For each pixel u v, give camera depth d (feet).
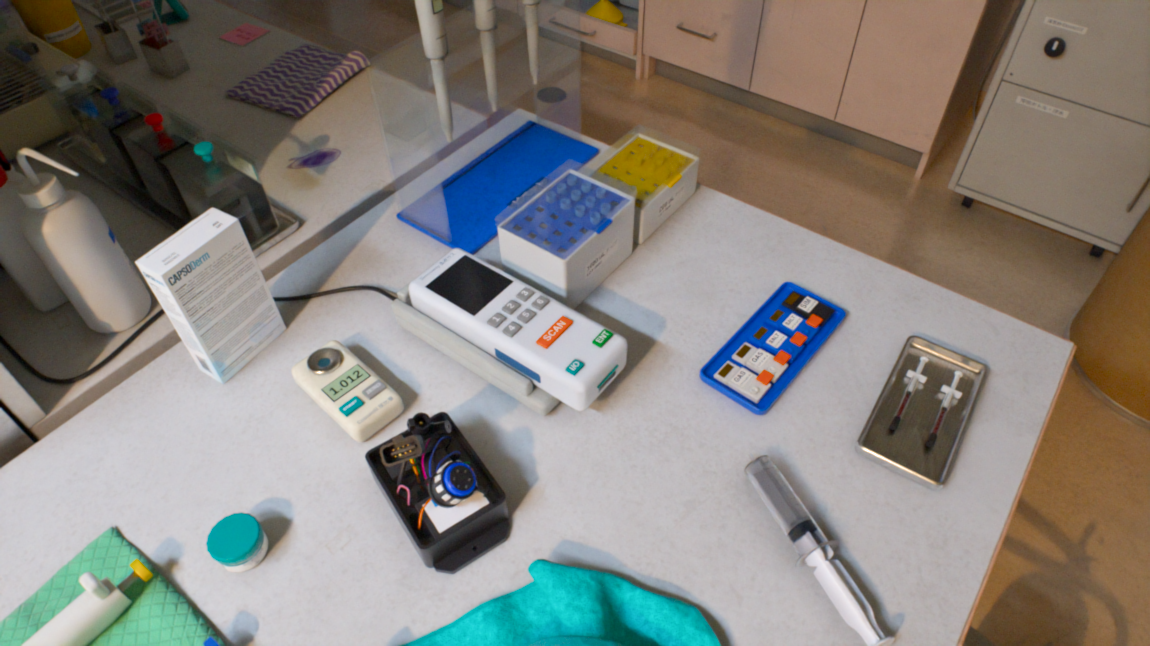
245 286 2.335
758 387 2.338
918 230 6.767
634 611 1.869
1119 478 5.004
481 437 2.264
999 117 6.122
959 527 2.045
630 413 2.319
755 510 2.090
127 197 3.034
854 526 2.052
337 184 3.126
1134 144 5.614
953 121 7.455
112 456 2.224
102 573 1.961
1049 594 4.468
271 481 2.164
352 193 3.083
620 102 8.269
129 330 2.573
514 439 2.258
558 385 2.188
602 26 8.366
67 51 3.863
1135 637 4.280
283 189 3.107
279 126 3.431
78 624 1.778
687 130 7.884
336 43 9.280
